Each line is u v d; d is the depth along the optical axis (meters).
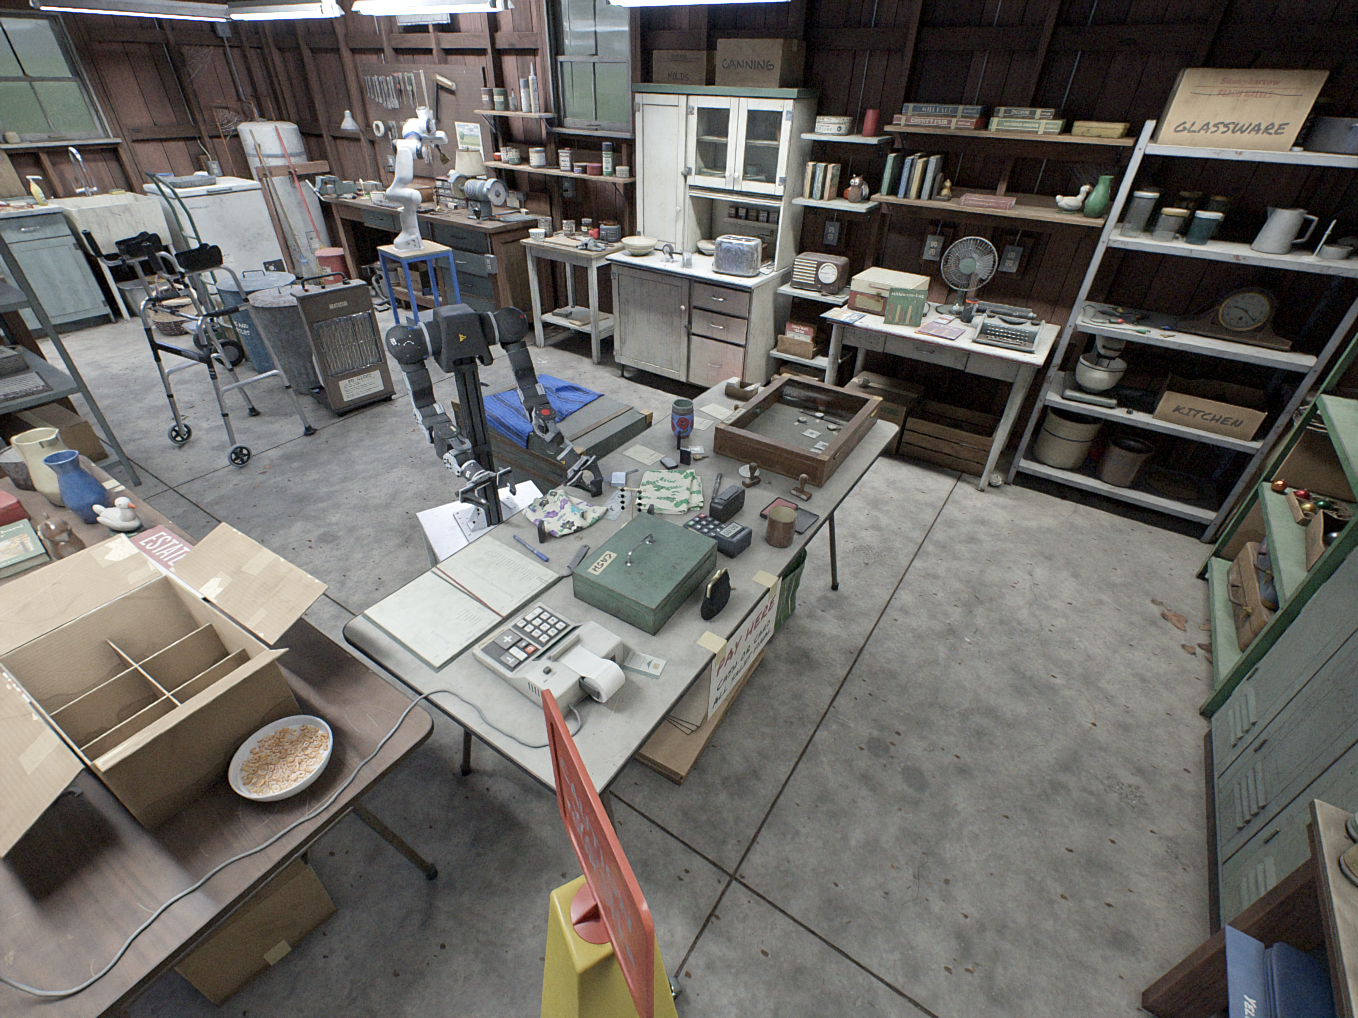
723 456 2.139
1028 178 3.170
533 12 4.271
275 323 3.856
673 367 4.164
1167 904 1.684
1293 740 1.579
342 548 2.853
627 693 1.316
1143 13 2.683
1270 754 1.655
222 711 1.099
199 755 1.089
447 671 1.355
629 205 4.480
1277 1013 1.062
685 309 3.886
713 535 1.715
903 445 3.616
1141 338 2.775
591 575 1.485
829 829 1.833
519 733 1.232
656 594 1.435
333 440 3.669
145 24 5.177
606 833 0.520
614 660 1.344
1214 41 2.576
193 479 3.300
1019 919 1.647
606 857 0.565
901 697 2.229
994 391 3.742
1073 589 2.721
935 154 3.348
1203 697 2.255
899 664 2.354
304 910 1.537
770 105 3.312
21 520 1.717
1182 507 3.032
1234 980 1.125
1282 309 2.871
